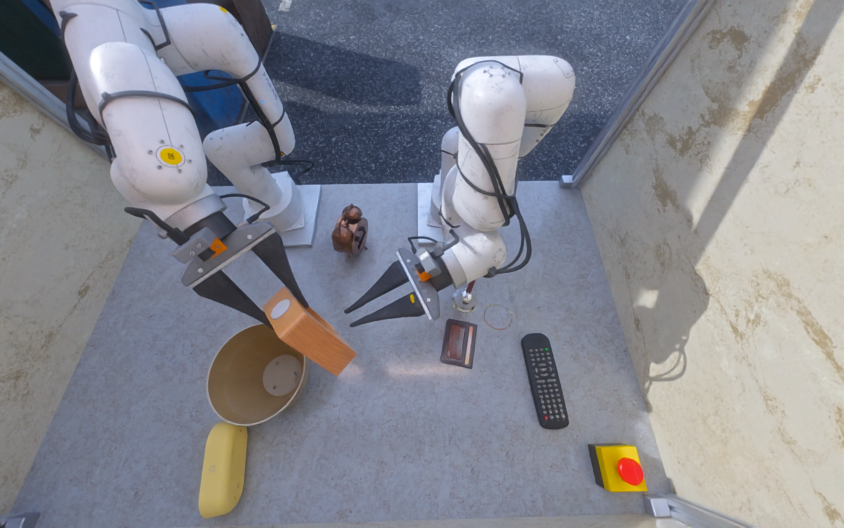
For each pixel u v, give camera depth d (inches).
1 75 22.24
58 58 80.15
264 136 23.68
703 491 20.46
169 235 13.16
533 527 20.66
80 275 27.47
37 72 83.55
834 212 13.67
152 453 24.18
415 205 34.64
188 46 17.13
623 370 26.97
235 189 35.58
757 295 16.91
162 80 12.95
